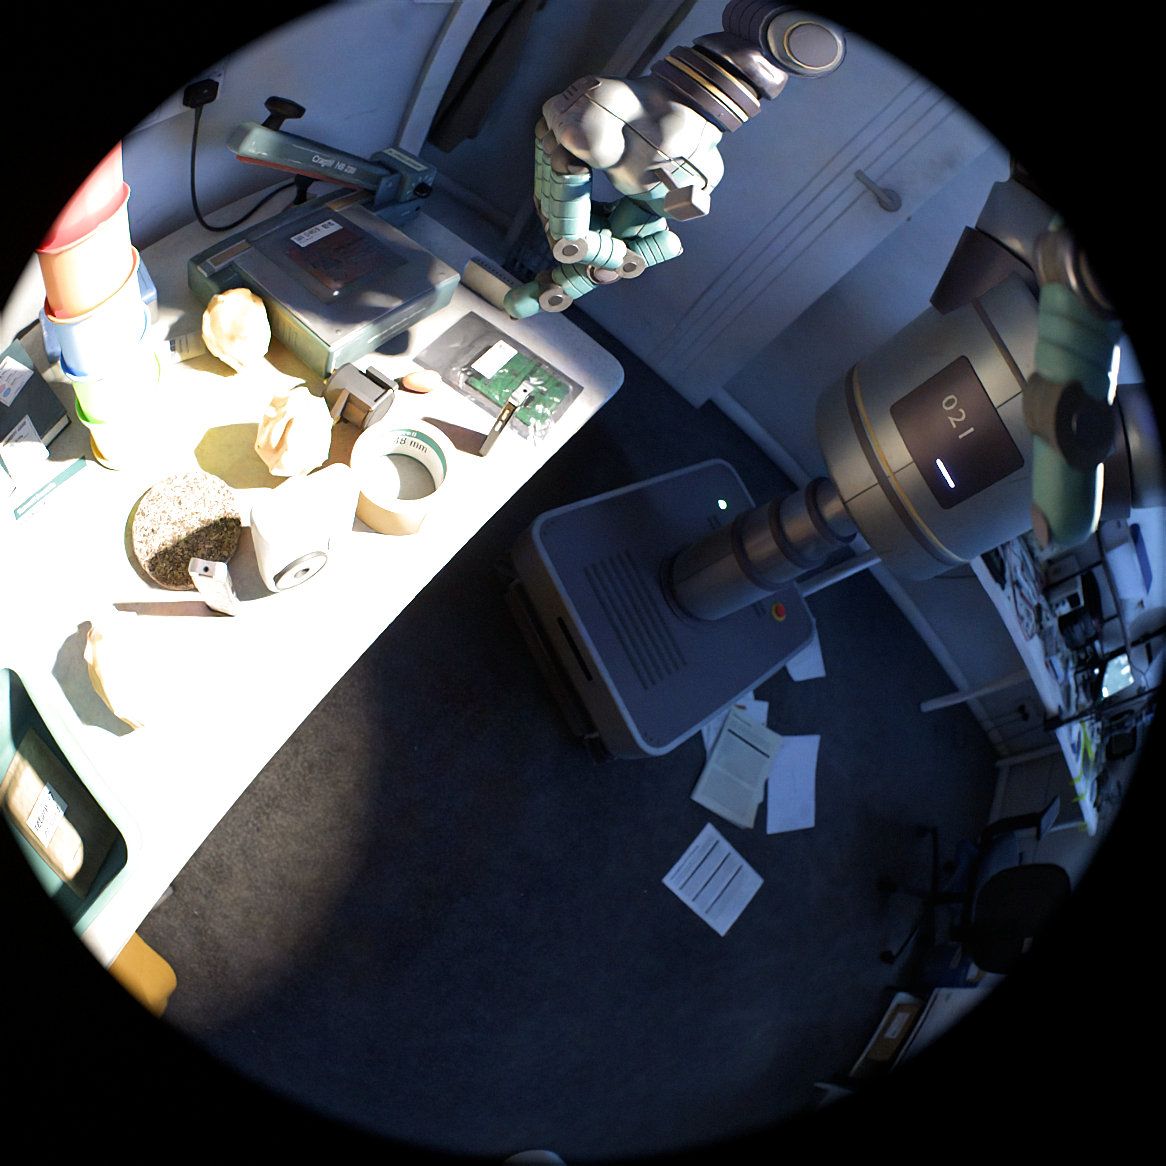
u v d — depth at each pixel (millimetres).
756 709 1525
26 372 341
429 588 1191
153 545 384
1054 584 1250
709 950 1194
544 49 1188
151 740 342
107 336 266
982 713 2075
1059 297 98
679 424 1819
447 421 566
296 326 471
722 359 1680
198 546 403
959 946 1359
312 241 487
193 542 402
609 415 1698
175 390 446
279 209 579
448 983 935
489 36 1095
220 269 450
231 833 887
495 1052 886
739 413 1919
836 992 1275
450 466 493
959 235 1006
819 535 869
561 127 292
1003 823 1275
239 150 324
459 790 1132
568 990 1024
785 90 908
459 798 1125
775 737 1503
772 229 1266
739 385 1850
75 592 344
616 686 1057
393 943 933
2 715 242
